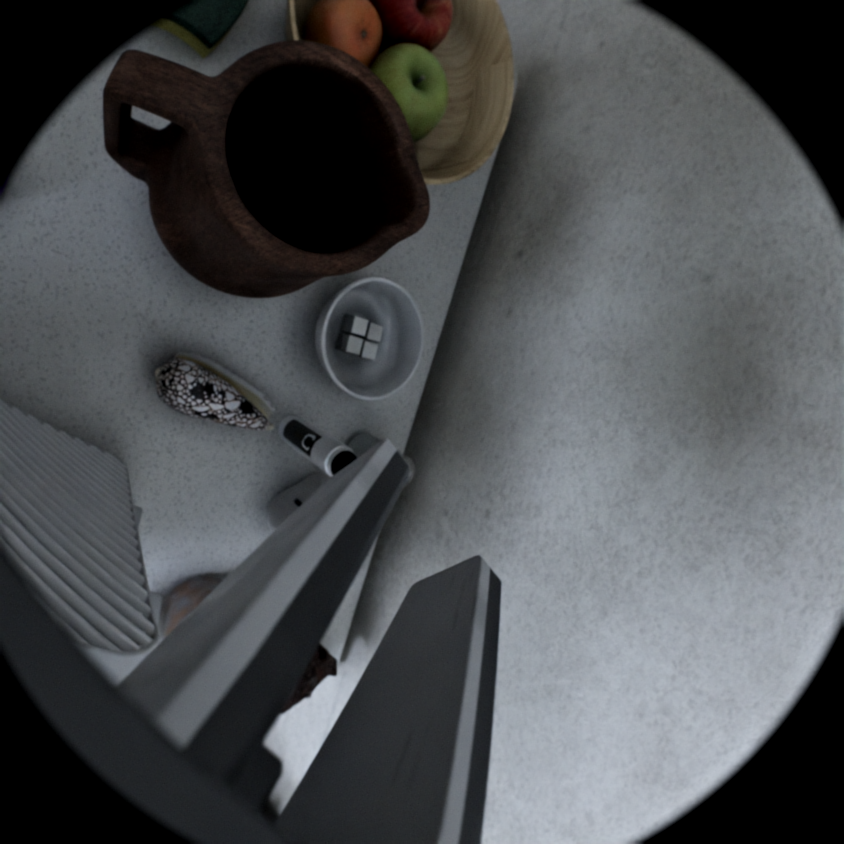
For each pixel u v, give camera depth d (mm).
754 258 269
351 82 184
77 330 271
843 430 214
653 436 307
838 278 223
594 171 383
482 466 425
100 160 250
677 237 314
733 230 282
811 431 229
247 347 350
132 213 273
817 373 231
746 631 236
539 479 374
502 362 430
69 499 202
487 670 61
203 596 340
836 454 216
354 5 261
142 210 276
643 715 270
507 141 482
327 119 224
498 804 334
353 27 269
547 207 420
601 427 339
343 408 424
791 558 226
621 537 311
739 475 258
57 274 254
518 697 346
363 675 73
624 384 331
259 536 401
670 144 327
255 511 392
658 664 271
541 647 341
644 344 323
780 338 251
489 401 434
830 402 223
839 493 211
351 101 198
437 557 449
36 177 227
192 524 357
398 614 85
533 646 347
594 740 290
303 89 199
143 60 132
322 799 51
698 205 304
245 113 241
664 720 259
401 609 86
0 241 224
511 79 361
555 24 452
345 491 59
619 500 317
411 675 64
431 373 511
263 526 401
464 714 51
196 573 370
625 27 373
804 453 231
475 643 63
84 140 239
